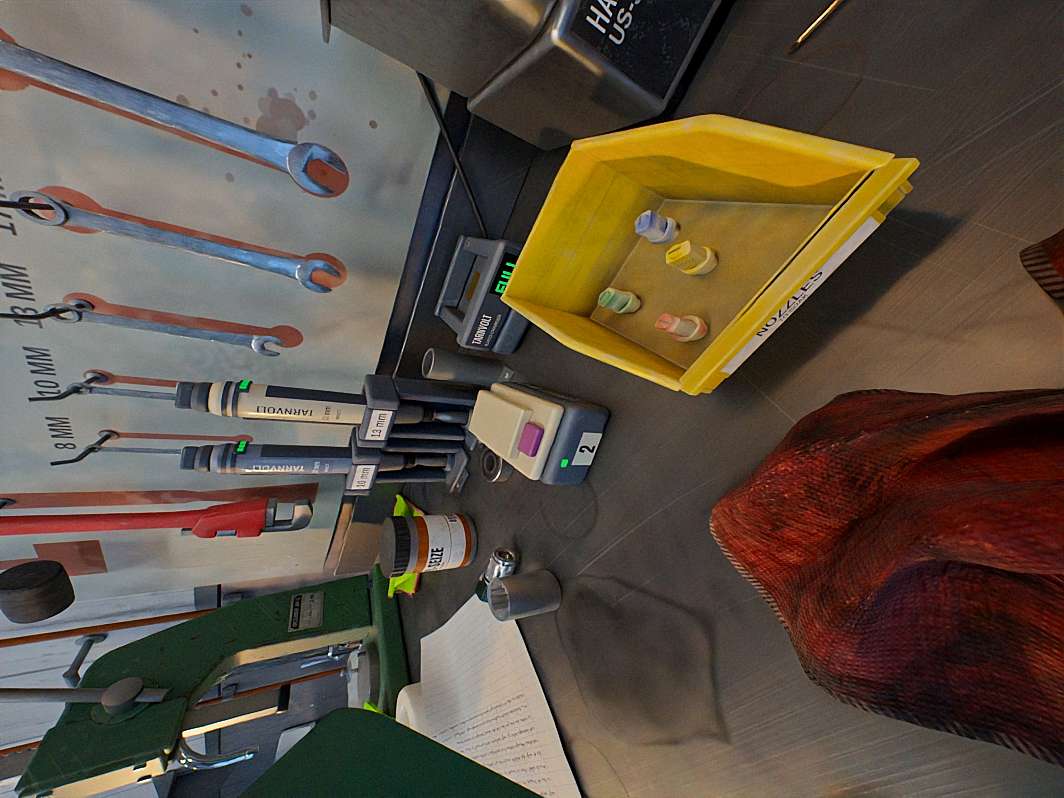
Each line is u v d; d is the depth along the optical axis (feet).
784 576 0.456
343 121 1.053
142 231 0.974
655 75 0.669
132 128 0.929
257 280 1.236
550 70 0.682
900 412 0.316
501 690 1.005
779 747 0.461
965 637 0.333
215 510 1.602
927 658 0.340
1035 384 0.335
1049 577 0.303
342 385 1.599
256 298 1.270
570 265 0.763
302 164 0.978
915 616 0.346
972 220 0.382
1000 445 0.328
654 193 0.709
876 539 0.349
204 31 0.870
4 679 2.232
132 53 0.856
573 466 0.792
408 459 1.425
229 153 1.017
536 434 0.749
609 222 0.723
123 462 1.492
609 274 0.809
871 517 0.391
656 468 0.676
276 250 1.199
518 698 0.933
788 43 0.574
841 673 0.347
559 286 0.791
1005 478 0.319
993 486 0.310
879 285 0.439
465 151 1.219
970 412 0.276
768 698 0.478
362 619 1.938
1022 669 0.309
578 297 0.827
